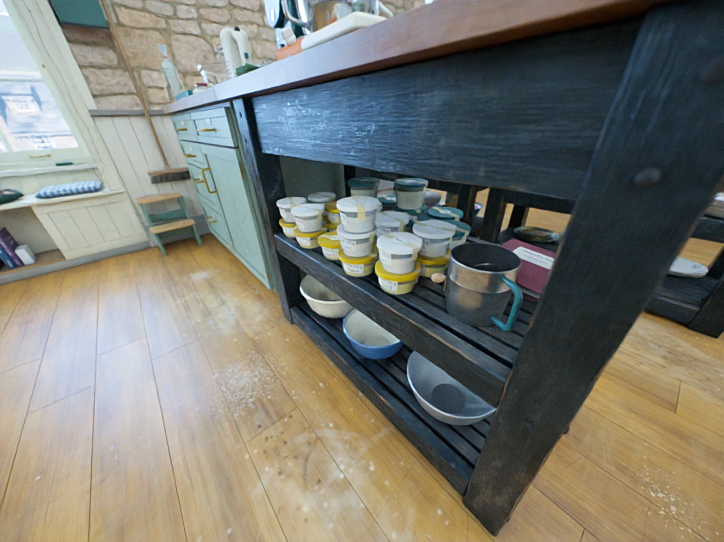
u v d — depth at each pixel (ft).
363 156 1.707
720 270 4.259
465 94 1.111
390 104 1.410
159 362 3.580
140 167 6.325
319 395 3.070
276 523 2.105
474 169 1.196
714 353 3.400
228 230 5.163
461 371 1.646
